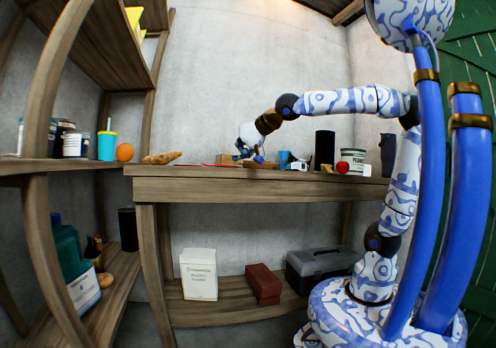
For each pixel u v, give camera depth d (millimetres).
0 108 119
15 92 162
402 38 268
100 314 348
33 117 129
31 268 255
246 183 620
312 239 1259
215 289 798
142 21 650
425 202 254
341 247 1076
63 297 173
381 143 883
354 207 1283
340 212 1313
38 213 152
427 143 247
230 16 925
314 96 420
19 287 174
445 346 183
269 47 1030
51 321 218
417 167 353
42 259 149
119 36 362
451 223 277
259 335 826
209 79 949
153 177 528
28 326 137
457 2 284
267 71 1045
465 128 233
